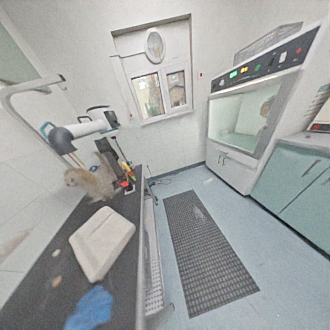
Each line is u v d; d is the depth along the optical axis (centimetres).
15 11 75.2
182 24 100.6
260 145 81.4
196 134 168.5
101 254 36.9
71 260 42.5
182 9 91.5
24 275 41.8
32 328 29.2
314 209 68.1
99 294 29.9
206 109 148.2
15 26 78.3
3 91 51.1
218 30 104.2
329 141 57.2
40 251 53.6
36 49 86.7
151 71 114.3
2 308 34.6
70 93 106.9
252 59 70.9
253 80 74.3
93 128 74.7
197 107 143.8
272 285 68.4
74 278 37.0
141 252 38.9
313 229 71.8
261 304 63.5
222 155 135.7
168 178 201.1
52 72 95.9
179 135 162.7
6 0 72.2
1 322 31.7
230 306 65.4
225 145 120.9
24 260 47.5
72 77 100.6
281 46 56.0
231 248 89.2
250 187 111.3
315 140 61.0
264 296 65.6
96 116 86.2
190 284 77.0
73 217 64.4
